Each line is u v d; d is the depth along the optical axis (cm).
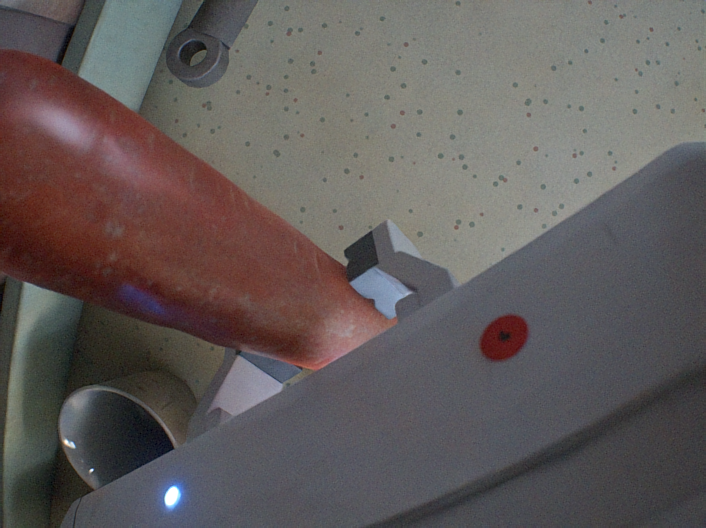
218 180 10.3
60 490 39.5
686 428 5.4
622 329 6.6
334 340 12.8
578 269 7.7
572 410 6.4
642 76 28.5
